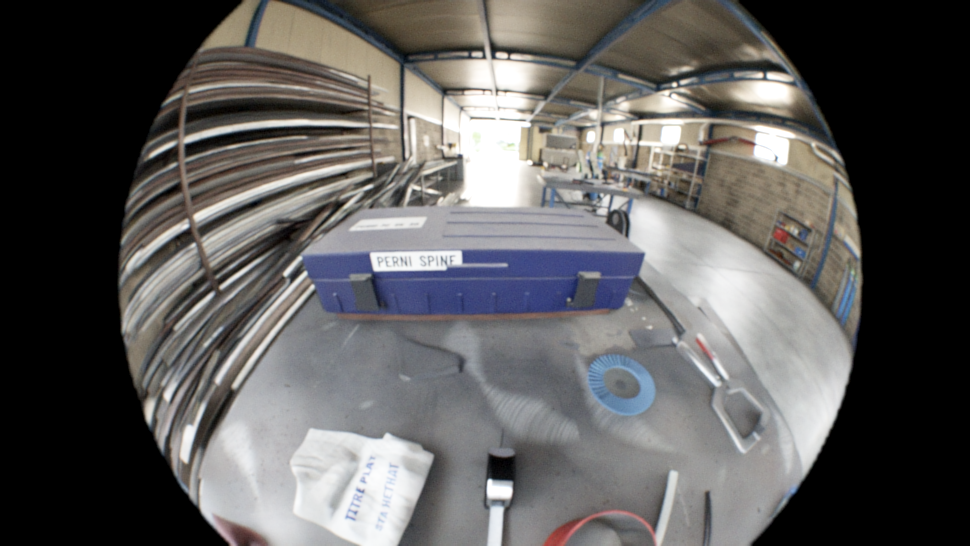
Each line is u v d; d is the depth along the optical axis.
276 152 2.027
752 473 0.145
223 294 1.418
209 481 0.095
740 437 0.201
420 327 0.467
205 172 1.068
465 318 0.486
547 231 0.456
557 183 4.150
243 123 1.367
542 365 0.394
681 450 0.232
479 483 0.227
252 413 0.240
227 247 1.553
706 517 0.125
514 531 0.175
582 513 0.187
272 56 1.280
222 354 0.930
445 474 0.234
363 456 0.237
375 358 0.388
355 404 0.305
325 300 0.398
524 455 0.260
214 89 0.786
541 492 0.216
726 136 5.335
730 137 5.065
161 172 0.568
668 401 0.310
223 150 1.367
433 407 0.318
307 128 2.901
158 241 0.681
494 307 0.429
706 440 0.232
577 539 0.157
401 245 0.376
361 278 0.361
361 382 0.341
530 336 0.457
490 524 0.179
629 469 0.227
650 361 0.391
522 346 0.433
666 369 0.370
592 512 0.186
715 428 0.245
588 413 0.310
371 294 0.383
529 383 0.362
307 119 2.352
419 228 0.449
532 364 0.396
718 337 0.430
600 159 5.737
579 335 0.459
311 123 2.411
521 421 0.304
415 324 0.474
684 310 0.529
